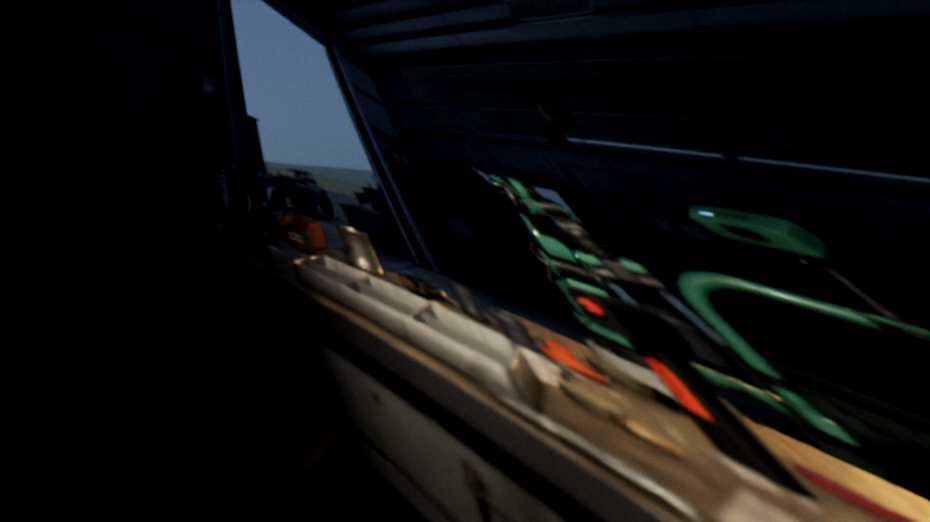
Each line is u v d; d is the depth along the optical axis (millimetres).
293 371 722
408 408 602
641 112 6372
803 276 5409
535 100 7135
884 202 5399
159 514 877
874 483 877
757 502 548
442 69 8270
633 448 564
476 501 548
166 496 910
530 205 942
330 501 779
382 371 631
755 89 4029
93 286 1589
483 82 5147
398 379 616
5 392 1273
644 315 702
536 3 6649
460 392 551
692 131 6138
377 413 625
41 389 1345
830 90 3867
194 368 984
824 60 5889
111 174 1872
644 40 6697
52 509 1143
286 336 746
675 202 6008
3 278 1355
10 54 1738
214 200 1447
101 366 1516
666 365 672
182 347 1028
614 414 605
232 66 3829
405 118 8393
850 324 5072
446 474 568
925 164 5382
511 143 7121
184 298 966
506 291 4823
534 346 743
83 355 1475
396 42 8566
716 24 6227
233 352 1208
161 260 1082
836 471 864
